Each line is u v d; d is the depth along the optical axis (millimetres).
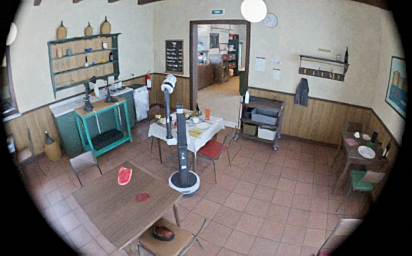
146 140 3606
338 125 2946
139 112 4292
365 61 2382
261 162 2951
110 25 3359
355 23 2323
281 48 3274
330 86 2911
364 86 2491
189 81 4572
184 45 4403
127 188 1418
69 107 2701
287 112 3506
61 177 2100
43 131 2454
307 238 1341
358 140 1979
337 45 2655
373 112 2304
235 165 2913
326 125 3096
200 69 6846
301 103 3249
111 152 3069
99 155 2918
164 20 4533
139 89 4196
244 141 3646
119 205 1202
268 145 3457
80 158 1675
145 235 1183
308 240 1307
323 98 3037
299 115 3380
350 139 2043
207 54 7718
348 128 2489
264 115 3651
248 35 3540
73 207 1628
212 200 2172
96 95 3193
